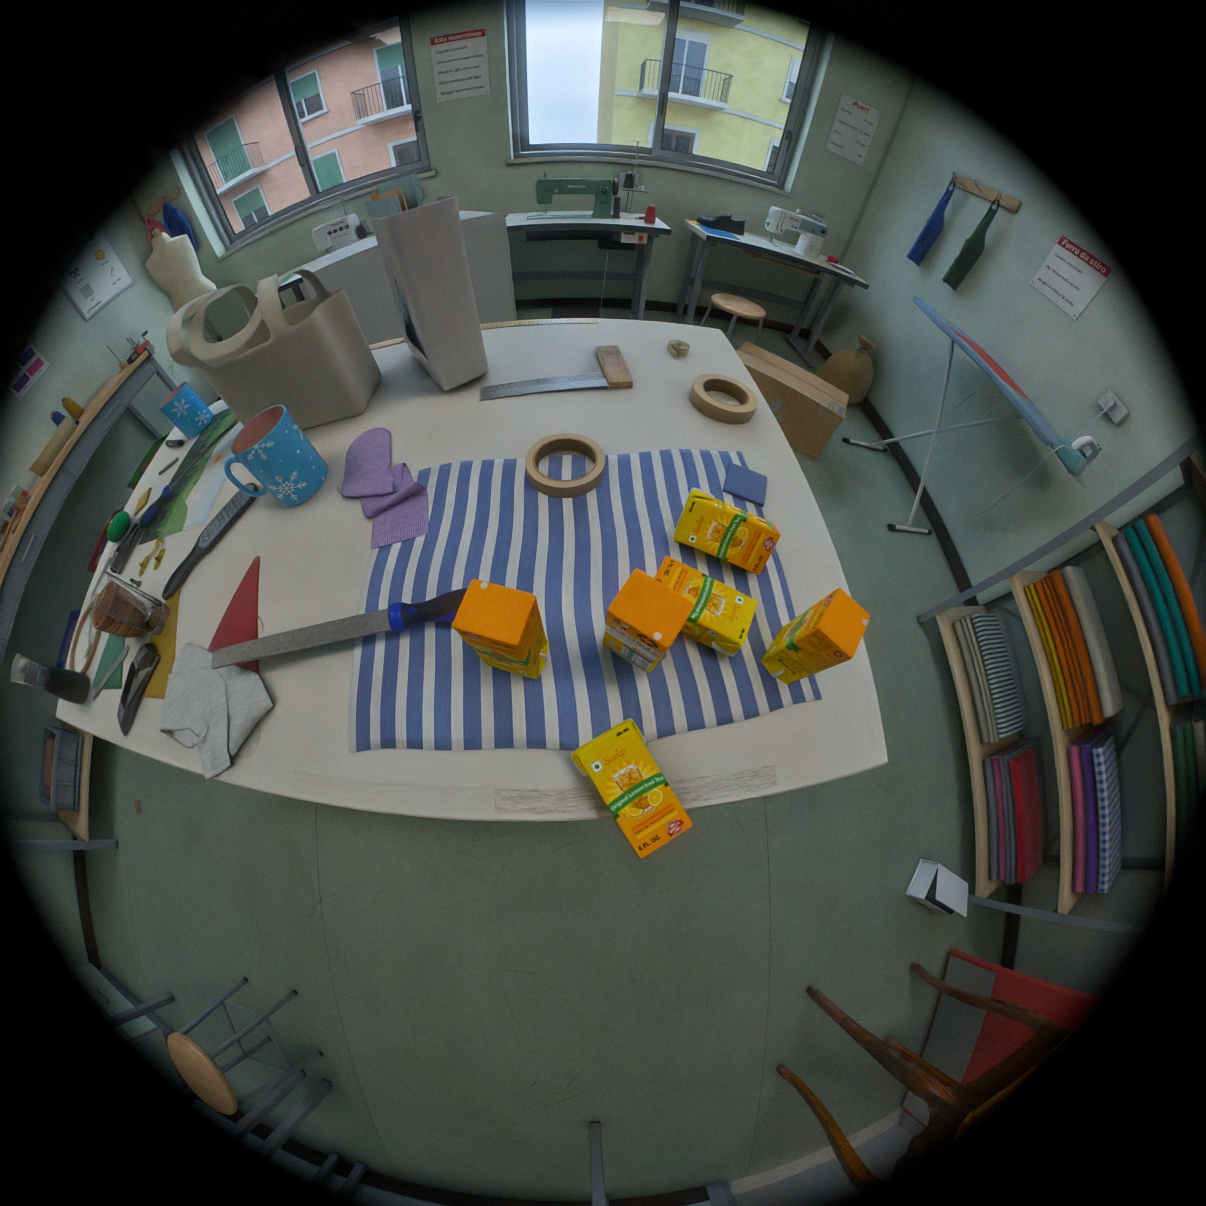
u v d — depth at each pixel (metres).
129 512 0.407
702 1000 0.705
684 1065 0.597
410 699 0.313
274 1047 0.436
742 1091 0.526
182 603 0.334
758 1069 0.567
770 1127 0.418
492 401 0.478
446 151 0.885
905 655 1.152
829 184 0.975
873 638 1.173
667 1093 0.544
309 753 0.285
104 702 0.257
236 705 0.286
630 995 0.717
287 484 0.361
